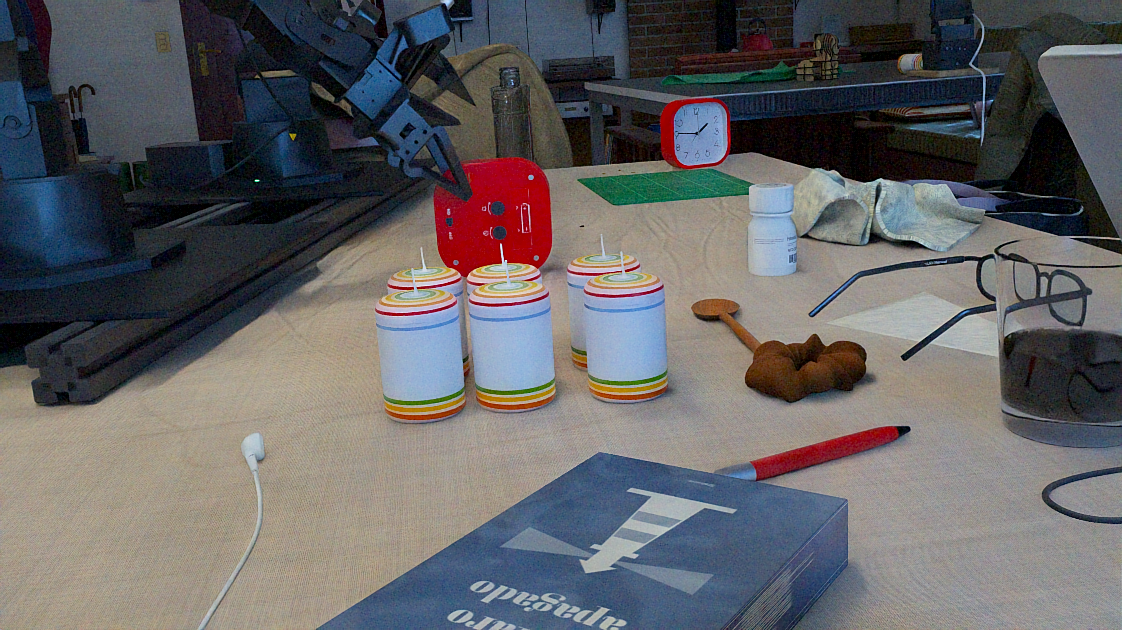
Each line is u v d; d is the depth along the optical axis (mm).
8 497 585
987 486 523
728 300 879
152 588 473
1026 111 1746
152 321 815
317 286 1064
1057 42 1680
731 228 1239
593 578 396
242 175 1520
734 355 756
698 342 793
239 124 1499
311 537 512
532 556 415
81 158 6318
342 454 615
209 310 914
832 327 811
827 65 2835
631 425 633
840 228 1110
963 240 1093
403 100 953
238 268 913
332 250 1254
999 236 1098
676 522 437
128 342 793
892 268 855
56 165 955
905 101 2560
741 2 7310
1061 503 501
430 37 993
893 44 7054
